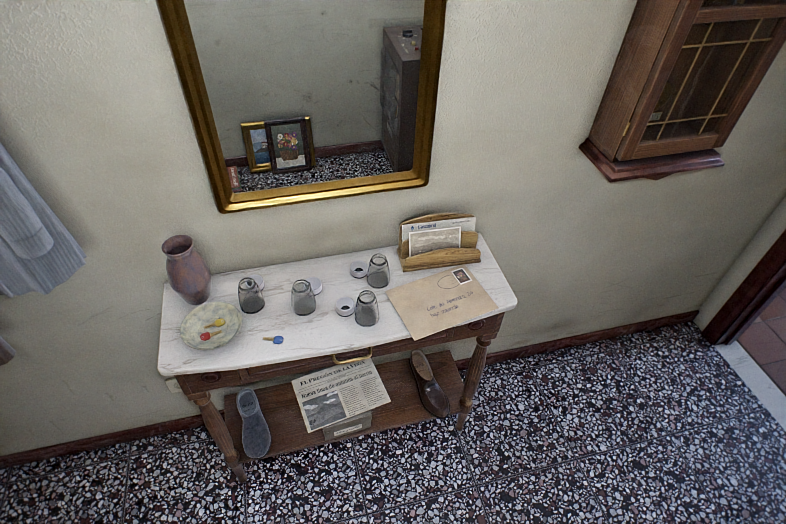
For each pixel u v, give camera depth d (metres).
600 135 1.296
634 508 1.726
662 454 1.863
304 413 1.627
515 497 1.740
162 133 1.044
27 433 1.668
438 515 1.692
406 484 1.761
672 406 2.003
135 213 1.166
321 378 1.720
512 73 1.152
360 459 1.818
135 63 0.934
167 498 1.706
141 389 1.652
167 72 0.960
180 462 1.792
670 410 1.990
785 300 2.414
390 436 1.882
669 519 1.704
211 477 1.759
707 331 2.222
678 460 1.849
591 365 2.127
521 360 2.134
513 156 1.333
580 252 1.723
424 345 1.381
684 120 1.206
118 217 1.162
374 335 1.234
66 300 1.301
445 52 1.074
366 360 1.777
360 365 1.761
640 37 1.106
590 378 2.082
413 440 1.874
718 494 1.767
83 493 1.709
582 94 1.245
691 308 2.243
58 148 1.012
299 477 1.767
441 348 1.947
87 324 1.381
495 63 1.123
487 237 1.543
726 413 1.988
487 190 1.399
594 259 1.774
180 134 1.056
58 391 1.553
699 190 1.642
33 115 0.955
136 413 1.743
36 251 1.001
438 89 1.133
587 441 1.890
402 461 1.817
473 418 1.942
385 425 1.712
